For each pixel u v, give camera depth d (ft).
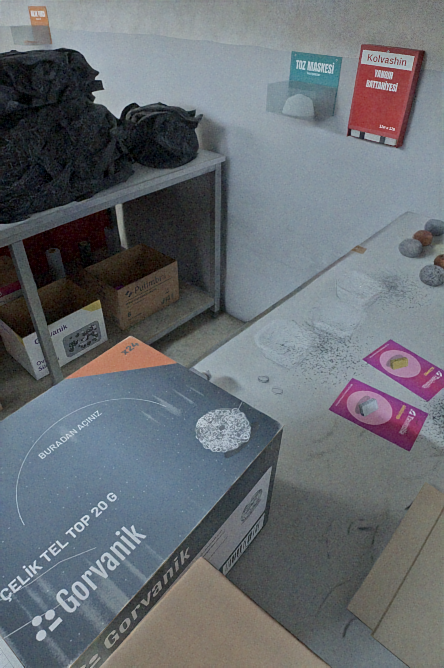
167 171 6.038
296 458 2.426
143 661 0.293
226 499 1.466
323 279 3.888
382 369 2.991
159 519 1.347
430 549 2.010
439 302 3.638
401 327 3.363
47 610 1.136
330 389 2.842
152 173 5.970
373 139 5.016
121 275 8.104
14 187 4.612
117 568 1.228
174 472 1.479
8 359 6.806
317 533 2.091
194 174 6.395
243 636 0.306
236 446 1.566
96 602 1.156
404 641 1.714
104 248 9.649
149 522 1.339
